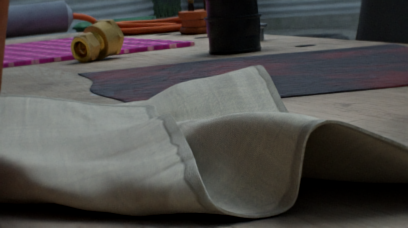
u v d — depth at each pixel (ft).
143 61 3.402
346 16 51.608
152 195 1.263
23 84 2.994
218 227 1.226
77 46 3.553
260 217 1.245
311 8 52.368
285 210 1.254
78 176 1.335
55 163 1.378
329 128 1.277
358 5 52.166
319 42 3.600
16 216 1.358
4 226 1.308
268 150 1.277
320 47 3.410
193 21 4.453
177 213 1.310
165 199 1.255
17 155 1.400
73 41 3.530
